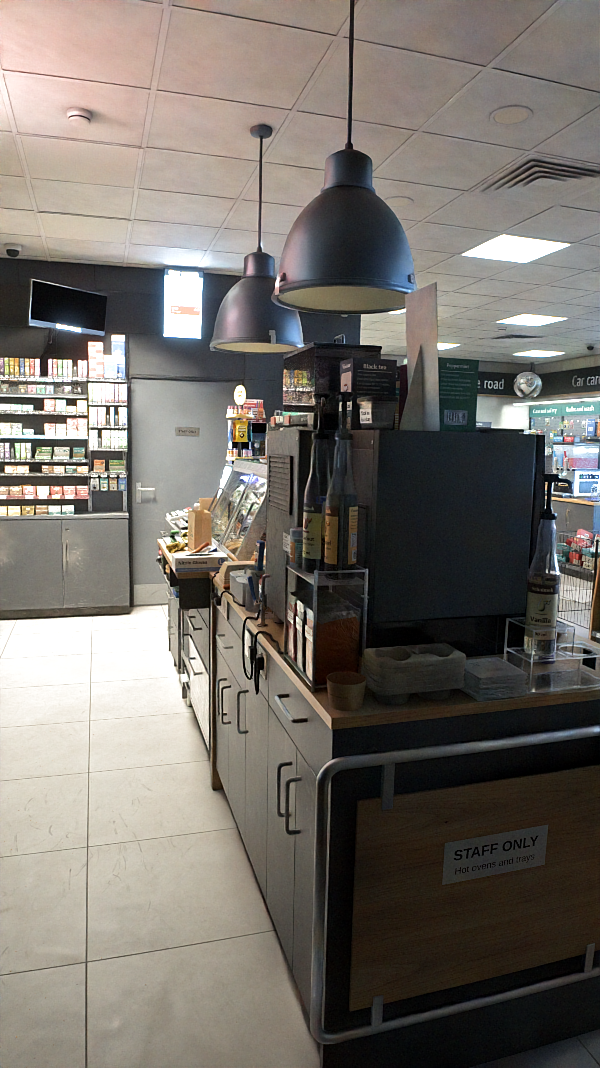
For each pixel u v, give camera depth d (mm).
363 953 1429
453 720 1455
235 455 4876
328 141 3245
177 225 4599
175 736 3470
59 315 5236
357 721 1387
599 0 2102
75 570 5645
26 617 5647
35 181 3795
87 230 4703
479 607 1597
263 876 2084
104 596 5739
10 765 3102
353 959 1424
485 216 4275
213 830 2630
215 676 2875
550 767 1547
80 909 2150
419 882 1445
